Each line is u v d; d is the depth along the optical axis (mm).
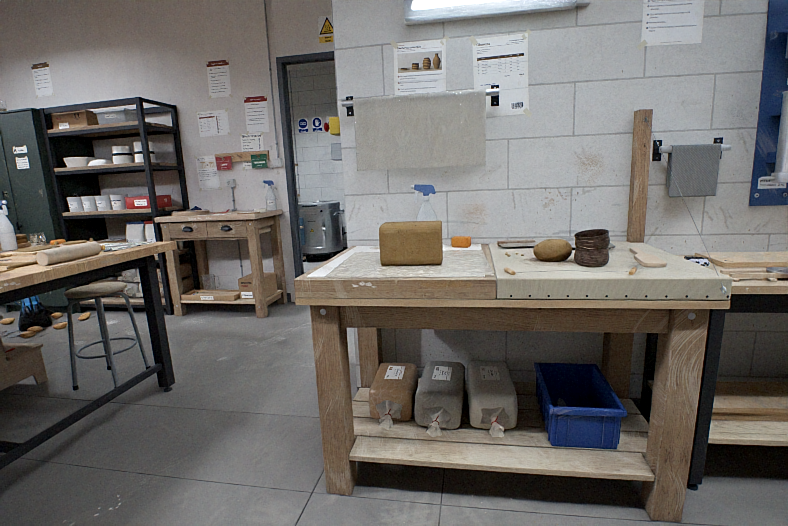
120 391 1933
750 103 1517
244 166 3700
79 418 1720
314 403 2073
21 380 2276
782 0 1424
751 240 1611
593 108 1615
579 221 1711
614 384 1712
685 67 1531
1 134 3502
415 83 1710
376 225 1863
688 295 1088
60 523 1349
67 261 1663
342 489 1442
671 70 1541
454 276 1219
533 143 1680
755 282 1222
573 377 1681
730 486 1387
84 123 3461
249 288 3507
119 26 3636
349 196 1857
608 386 1486
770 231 1593
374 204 1845
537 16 1583
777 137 1515
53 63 3822
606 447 1374
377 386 1612
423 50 1678
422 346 1943
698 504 1321
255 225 3314
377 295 1240
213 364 2580
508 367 1892
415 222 1416
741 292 1201
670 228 1655
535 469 1305
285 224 3748
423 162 1679
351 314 1326
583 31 1566
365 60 1726
